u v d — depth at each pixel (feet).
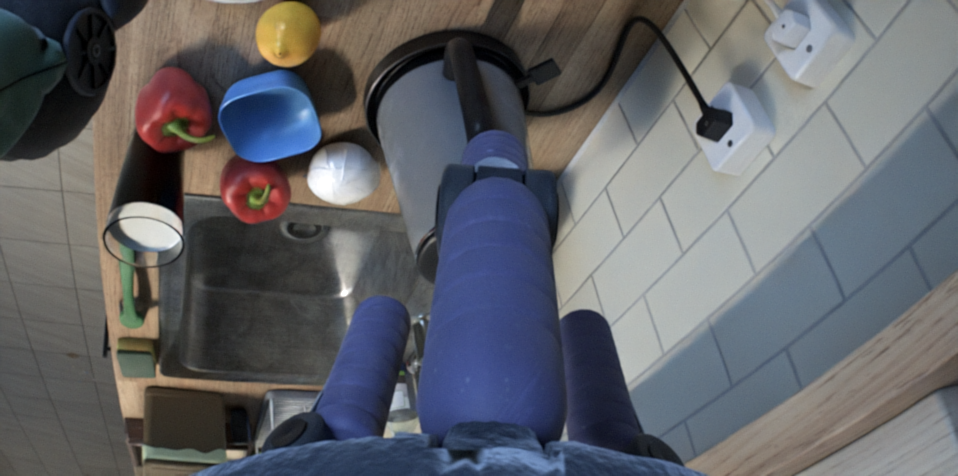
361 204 2.889
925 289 1.352
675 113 2.301
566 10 2.230
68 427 11.403
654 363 2.299
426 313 3.719
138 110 2.005
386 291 3.860
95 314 8.414
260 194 2.417
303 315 4.343
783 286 1.797
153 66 2.077
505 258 0.237
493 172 0.314
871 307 1.503
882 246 1.487
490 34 2.268
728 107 1.909
